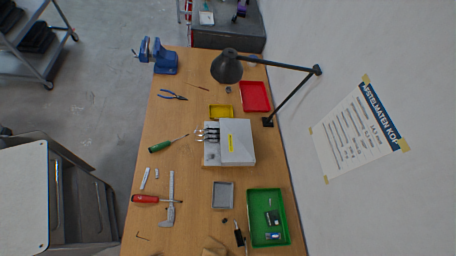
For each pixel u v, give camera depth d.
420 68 0.393
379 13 0.486
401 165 0.425
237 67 0.641
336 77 0.632
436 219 0.361
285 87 0.999
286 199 0.838
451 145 0.343
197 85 1.080
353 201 0.552
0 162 0.744
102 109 1.892
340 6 0.622
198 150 0.883
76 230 0.894
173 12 2.908
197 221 0.735
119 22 2.583
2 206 0.676
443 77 0.356
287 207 0.821
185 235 0.705
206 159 0.824
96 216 1.096
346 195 0.578
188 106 0.997
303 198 0.808
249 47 1.320
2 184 0.709
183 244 0.690
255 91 1.129
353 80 0.562
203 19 1.234
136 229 0.689
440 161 0.357
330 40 0.665
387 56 0.463
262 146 0.952
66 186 0.977
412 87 0.407
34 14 1.656
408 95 0.415
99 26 2.478
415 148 0.399
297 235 0.772
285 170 0.908
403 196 0.420
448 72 0.349
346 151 0.581
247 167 0.882
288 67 0.663
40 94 1.859
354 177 0.551
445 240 0.348
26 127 1.679
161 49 1.034
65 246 0.755
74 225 0.902
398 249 0.427
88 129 1.766
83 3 2.654
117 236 1.310
